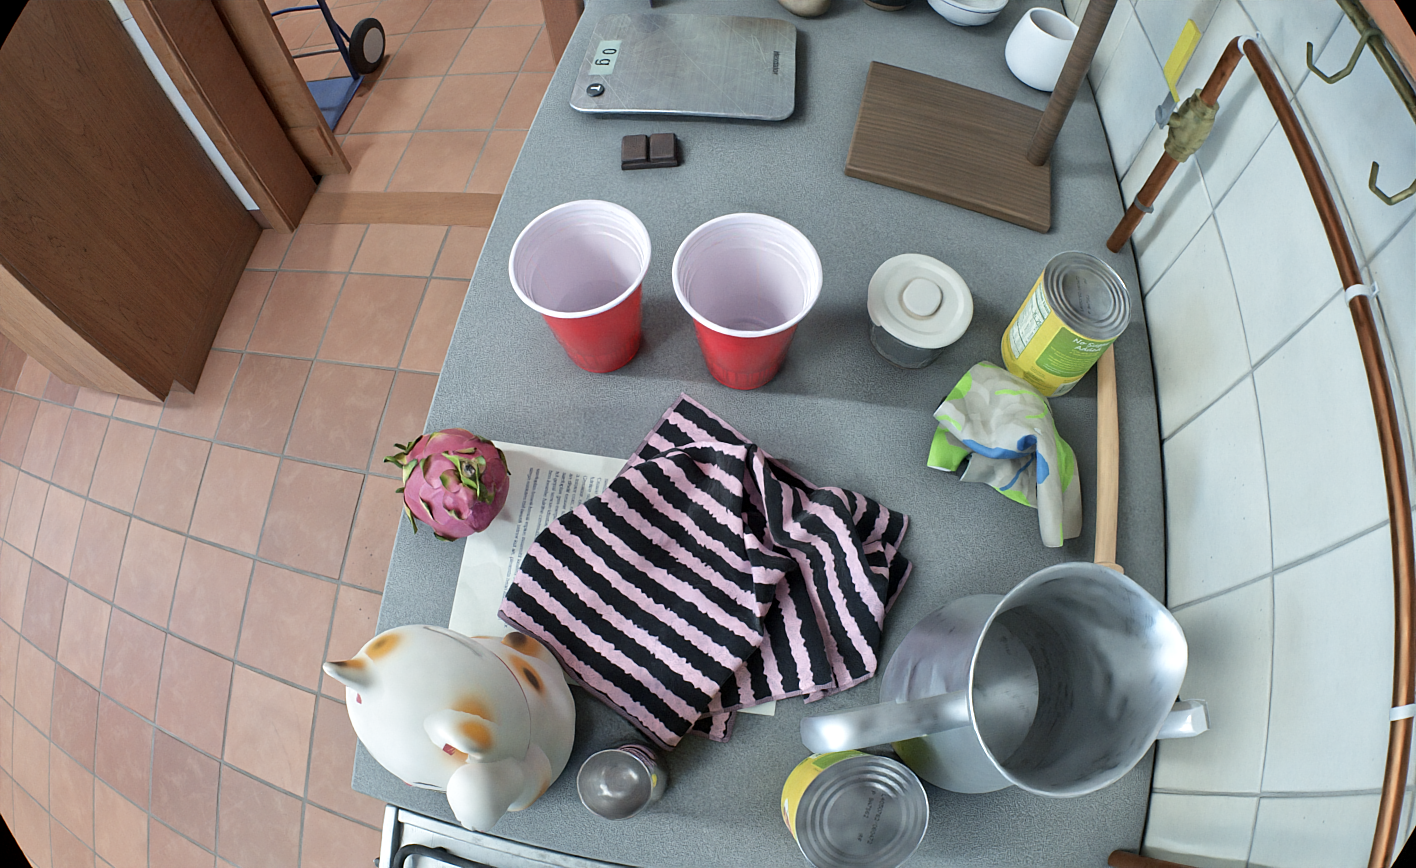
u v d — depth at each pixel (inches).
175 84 45.90
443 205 69.52
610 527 19.69
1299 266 14.13
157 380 56.00
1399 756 6.80
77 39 33.10
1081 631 14.74
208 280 61.85
